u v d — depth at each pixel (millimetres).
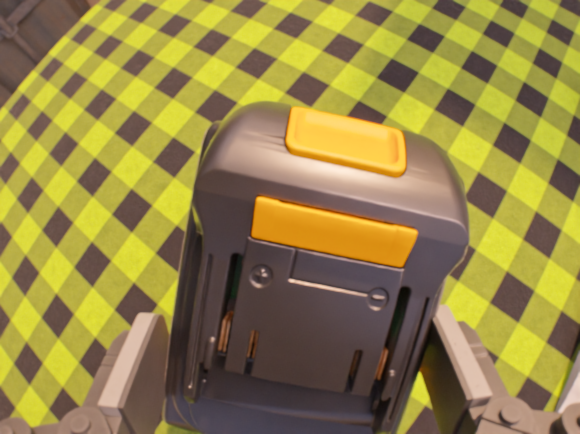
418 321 86
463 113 212
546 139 202
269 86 231
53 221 221
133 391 82
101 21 273
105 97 245
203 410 100
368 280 84
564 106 207
